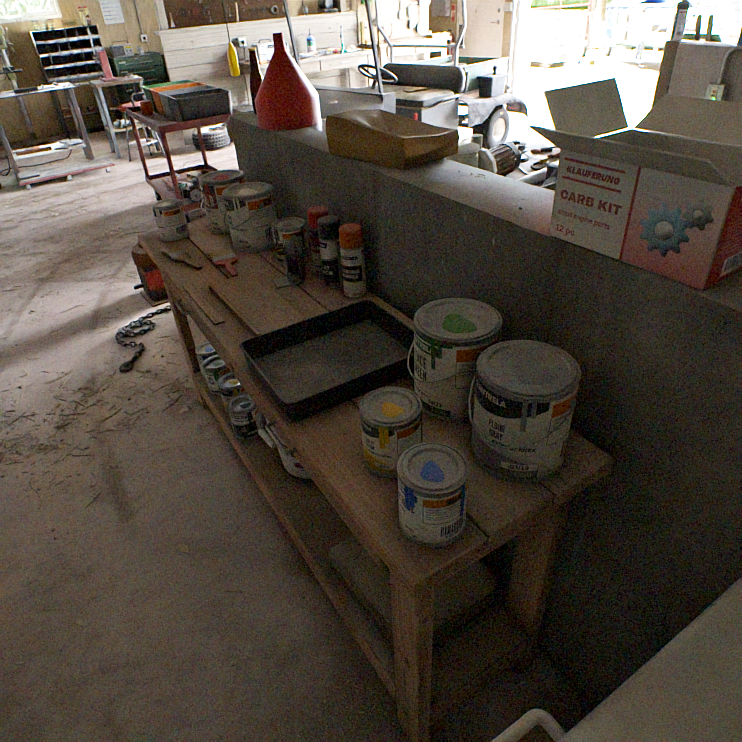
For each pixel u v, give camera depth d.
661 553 0.992
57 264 3.983
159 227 1.995
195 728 1.384
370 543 0.907
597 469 0.971
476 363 0.939
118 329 3.027
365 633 1.363
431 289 1.341
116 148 6.557
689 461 0.872
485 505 0.919
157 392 2.598
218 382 2.077
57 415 2.498
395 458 0.956
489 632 1.345
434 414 1.107
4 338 3.117
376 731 1.355
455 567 0.853
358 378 1.146
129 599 1.701
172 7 8.165
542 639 1.468
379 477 0.986
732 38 9.010
